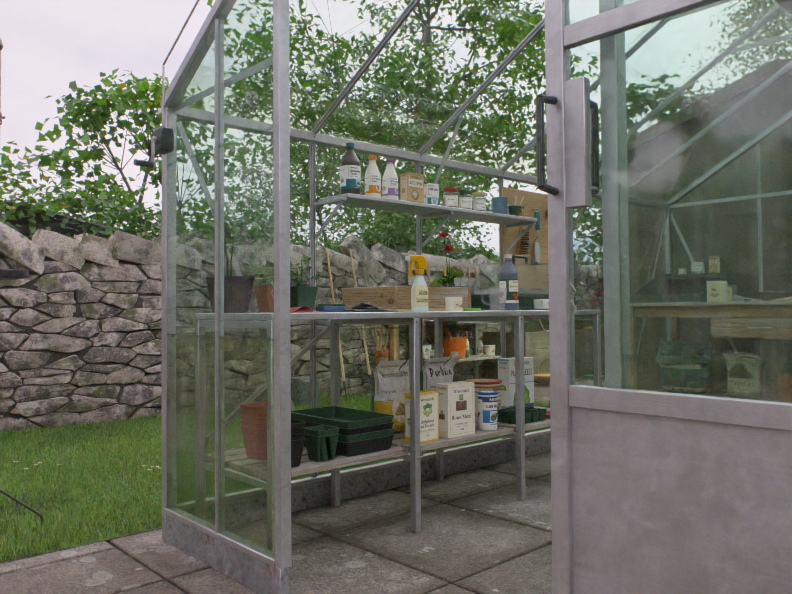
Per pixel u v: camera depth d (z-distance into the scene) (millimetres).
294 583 2082
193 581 2102
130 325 5285
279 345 1939
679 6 1063
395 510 2835
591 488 1175
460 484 3252
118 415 5216
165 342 2474
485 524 2641
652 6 1095
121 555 2329
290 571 2179
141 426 4898
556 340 1217
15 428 4735
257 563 2011
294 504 2824
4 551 2358
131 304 5298
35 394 4831
